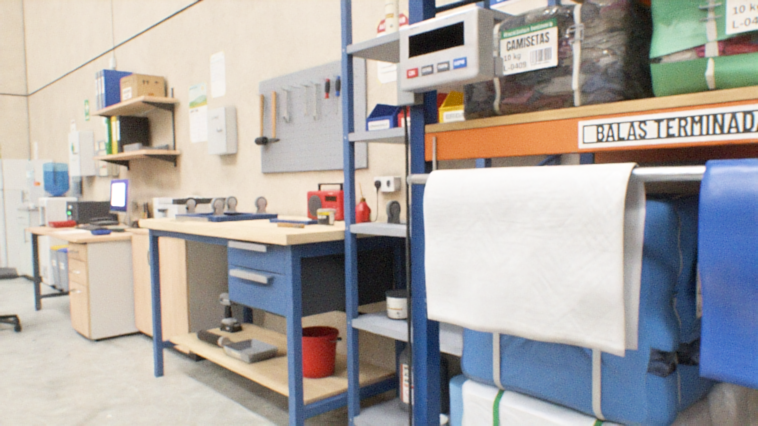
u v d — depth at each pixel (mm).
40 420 2714
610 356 1136
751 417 1505
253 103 3666
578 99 1193
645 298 1080
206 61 4115
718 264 825
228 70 3885
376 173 2836
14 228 7037
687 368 1170
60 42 6882
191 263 3529
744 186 801
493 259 1117
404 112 1400
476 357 1379
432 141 1373
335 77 2932
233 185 3915
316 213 2918
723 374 837
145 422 2671
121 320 4169
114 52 5516
